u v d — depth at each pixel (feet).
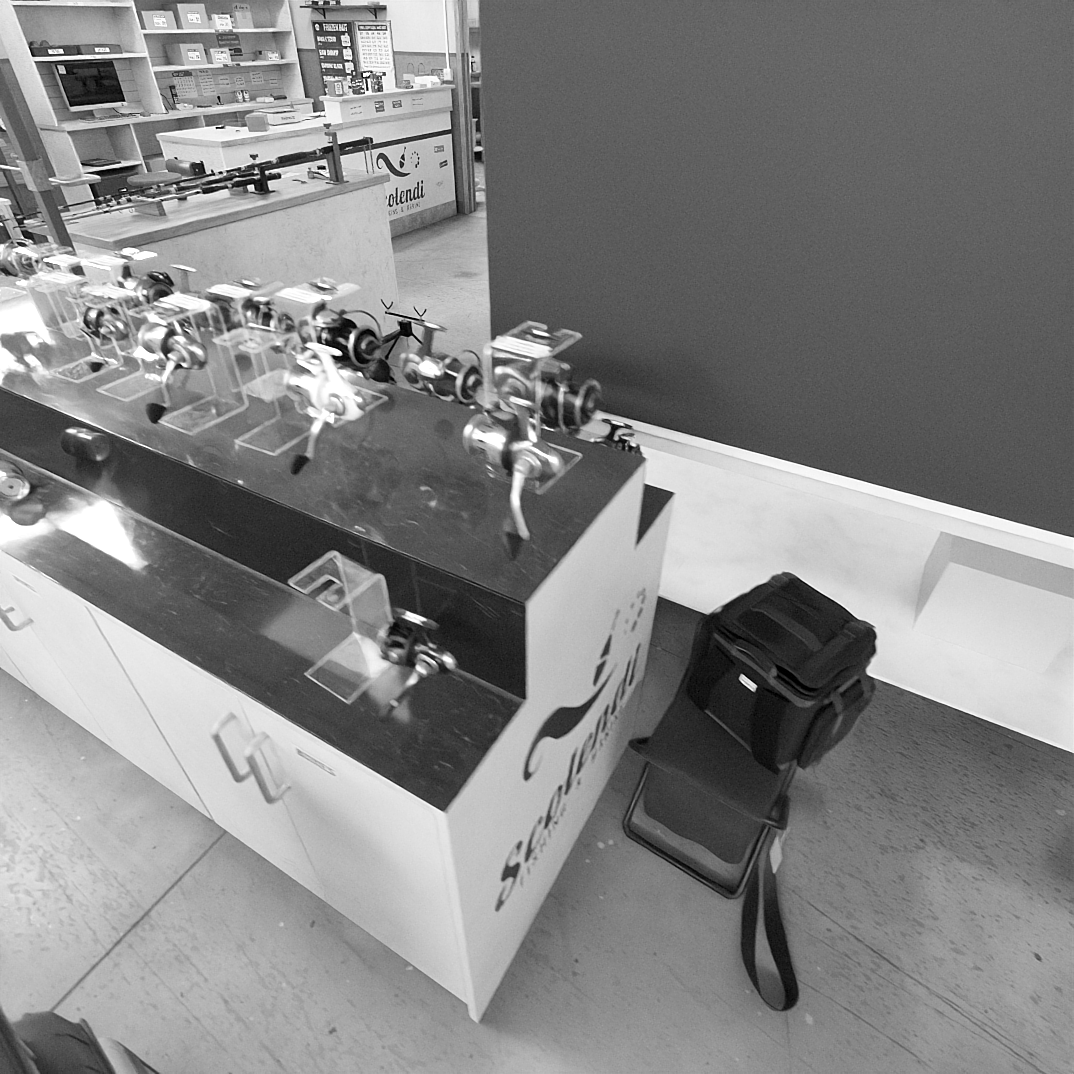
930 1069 4.054
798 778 5.604
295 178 10.998
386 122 17.817
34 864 5.019
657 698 6.259
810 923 4.706
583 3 3.783
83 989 4.375
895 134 3.385
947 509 4.295
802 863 5.040
